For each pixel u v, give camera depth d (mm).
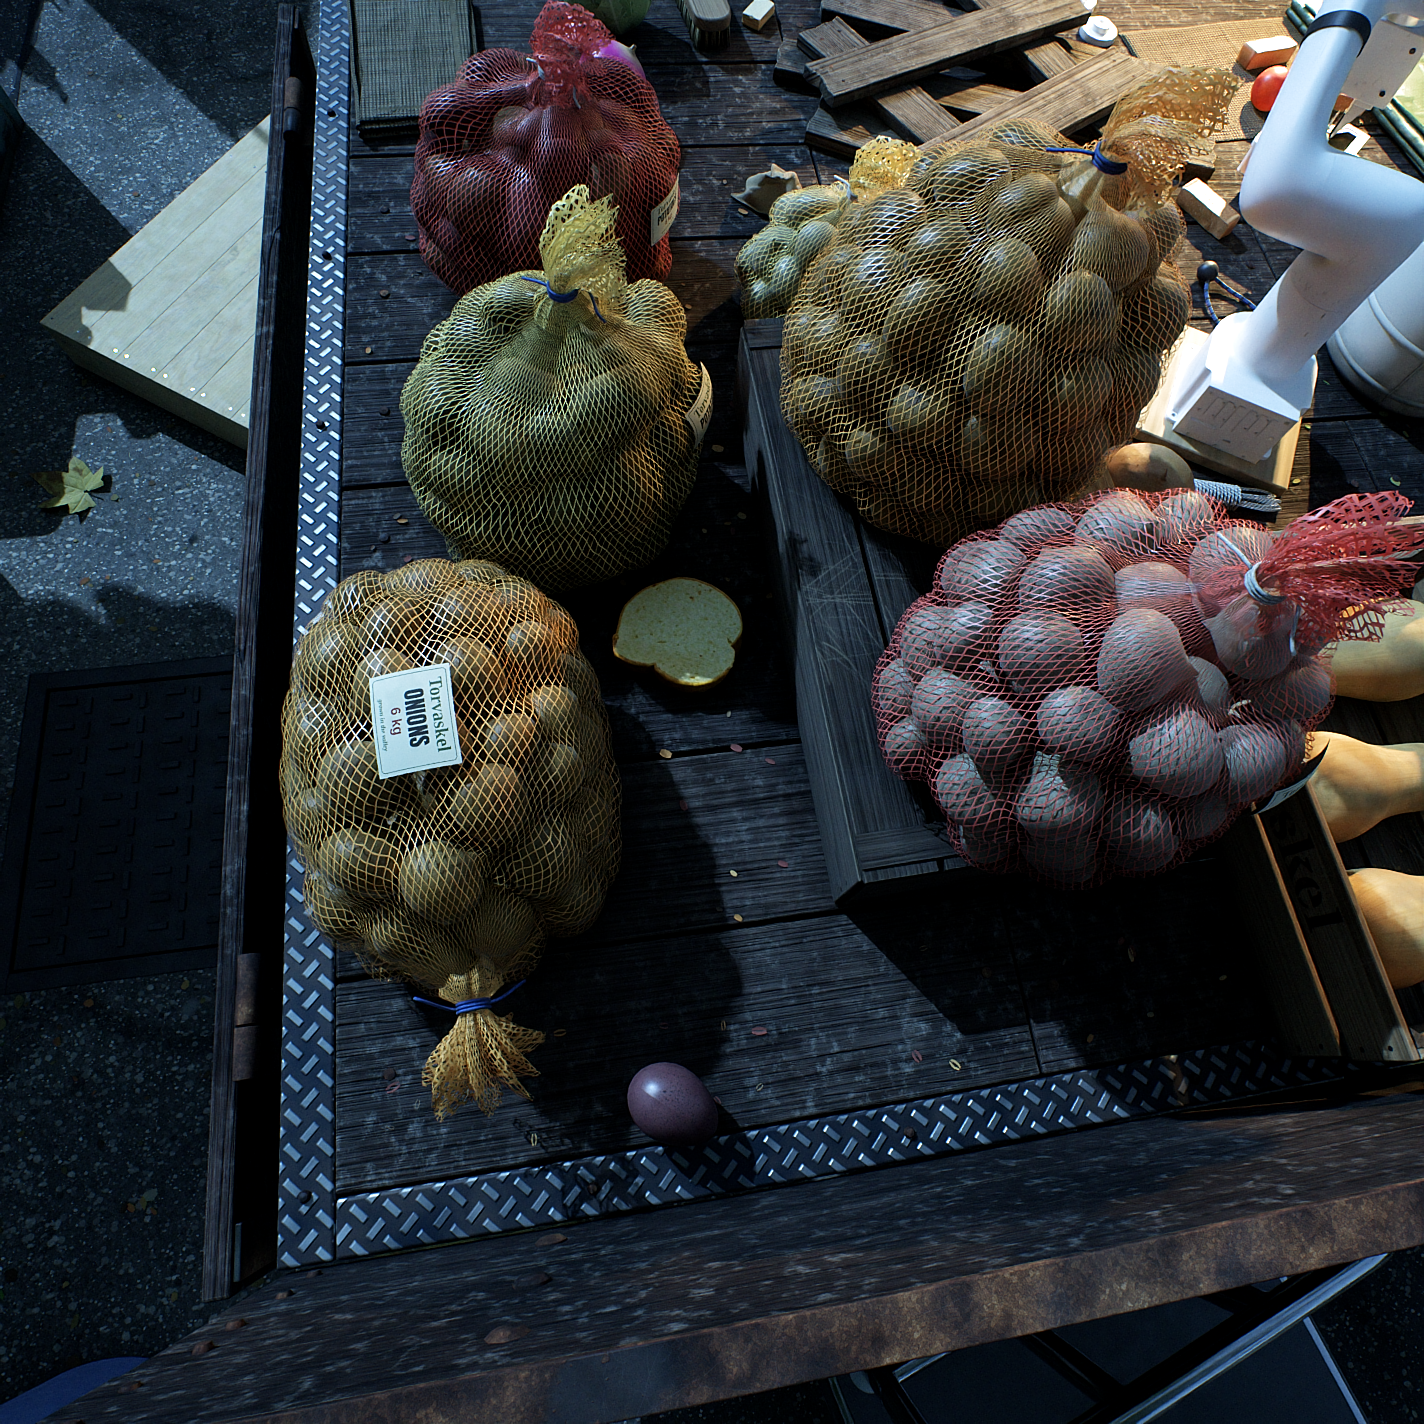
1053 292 597
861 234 683
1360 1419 1134
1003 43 1189
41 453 1819
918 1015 766
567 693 691
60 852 1540
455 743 613
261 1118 793
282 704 960
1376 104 1013
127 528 1773
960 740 626
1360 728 894
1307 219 790
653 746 836
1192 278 1126
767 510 870
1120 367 645
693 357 1009
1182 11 1336
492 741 632
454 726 616
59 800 1568
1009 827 651
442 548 894
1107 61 1184
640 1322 411
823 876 804
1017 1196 553
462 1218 682
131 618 1704
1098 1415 778
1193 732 522
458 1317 468
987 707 581
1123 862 624
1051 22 1205
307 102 1286
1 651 1658
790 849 811
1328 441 1045
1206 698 552
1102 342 644
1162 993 791
